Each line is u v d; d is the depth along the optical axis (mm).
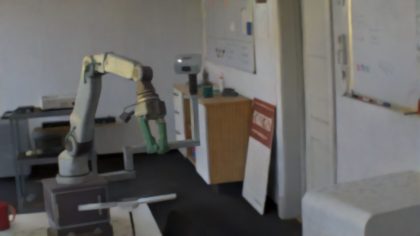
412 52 2701
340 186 2296
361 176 3396
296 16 4561
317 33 4294
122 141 7255
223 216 4963
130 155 2393
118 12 7047
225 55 6222
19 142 5127
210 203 5327
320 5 4188
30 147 6845
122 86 7168
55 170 6758
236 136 5431
